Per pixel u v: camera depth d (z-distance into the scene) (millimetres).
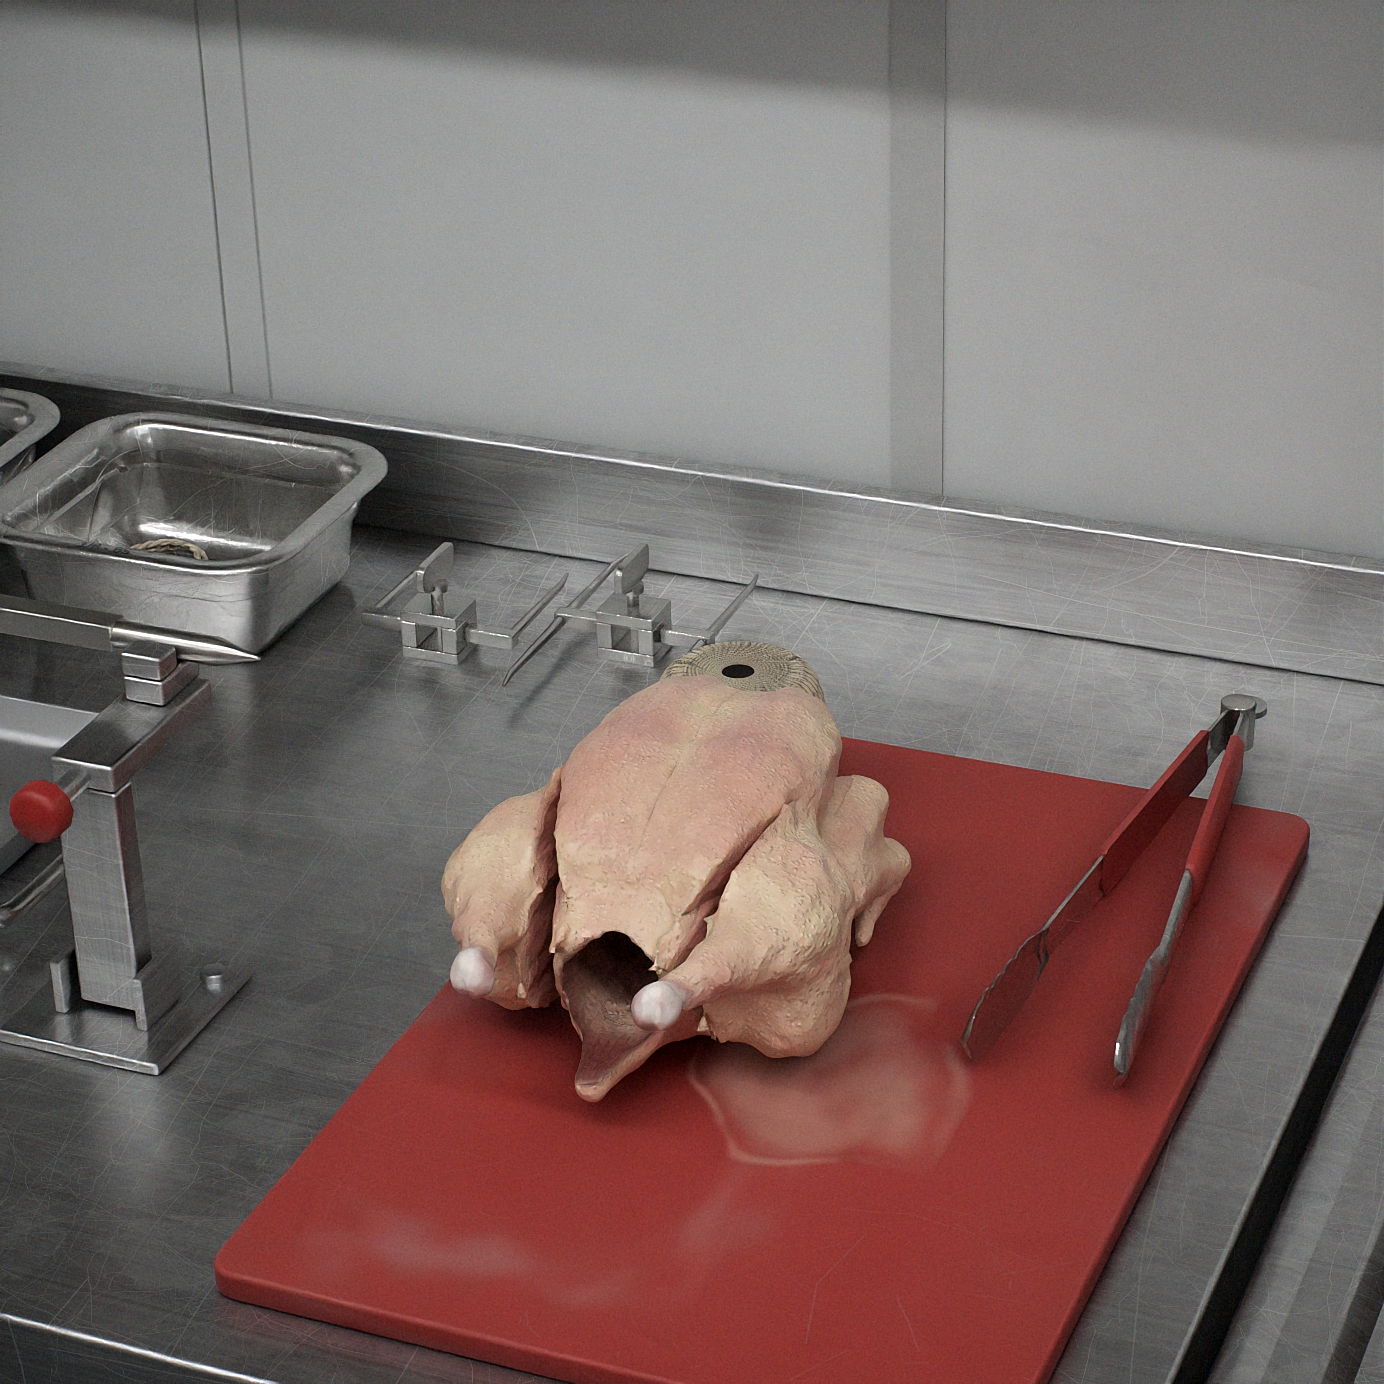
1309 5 1526
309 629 1726
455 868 1341
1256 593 1648
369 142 1741
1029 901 1461
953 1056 1362
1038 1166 1296
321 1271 1251
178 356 1846
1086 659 1677
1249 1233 1297
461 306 1764
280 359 1821
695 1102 1339
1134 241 1609
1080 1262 1245
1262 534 1651
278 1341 1236
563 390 1764
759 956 1288
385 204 1754
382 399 1808
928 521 1699
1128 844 1477
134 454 1802
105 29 1771
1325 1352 1216
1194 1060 1356
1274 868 1480
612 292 1727
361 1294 1239
